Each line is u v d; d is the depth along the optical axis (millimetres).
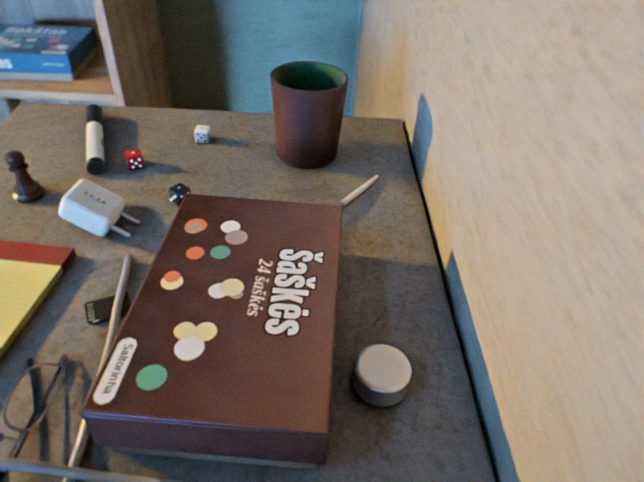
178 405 263
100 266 411
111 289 392
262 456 276
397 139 600
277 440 264
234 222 383
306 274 344
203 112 628
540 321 255
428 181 503
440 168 459
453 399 332
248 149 565
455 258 403
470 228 369
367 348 336
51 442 296
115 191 491
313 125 501
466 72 391
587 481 208
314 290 332
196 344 294
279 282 336
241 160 546
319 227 384
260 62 1399
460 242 391
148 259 420
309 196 501
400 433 312
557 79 246
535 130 268
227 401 267
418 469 295
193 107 1485
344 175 534
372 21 1035
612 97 200
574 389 221
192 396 268
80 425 305
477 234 353
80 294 386
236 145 570
